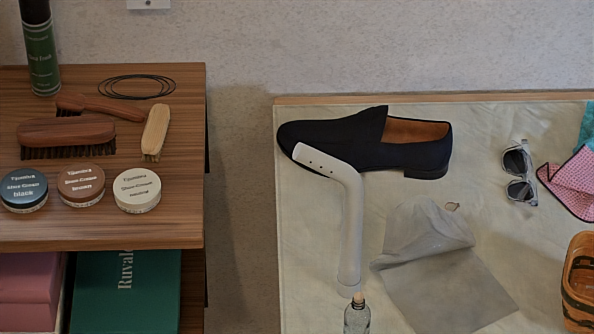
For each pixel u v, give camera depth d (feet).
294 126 7.358
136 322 7.545
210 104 7.857
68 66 7.578
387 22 7.512
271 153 8.141
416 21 7.516
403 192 7.210
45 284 7.254
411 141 7.361
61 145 6.997
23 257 7.385
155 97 7.403
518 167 7.342
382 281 6.773
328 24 7.502
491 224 7.058
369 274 6.803
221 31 7.501
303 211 7.100
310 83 7.784
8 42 7.485
